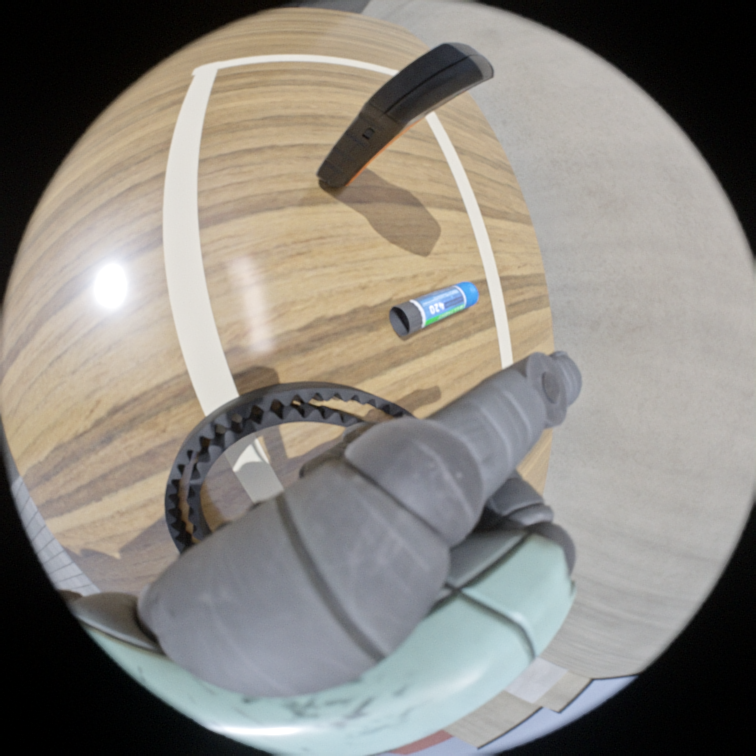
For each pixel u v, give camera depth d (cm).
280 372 16.6
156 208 8.7
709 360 14.5
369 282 19.2
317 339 17.7
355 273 18.5
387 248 19.6
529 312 34.0
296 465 18.0
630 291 30.2
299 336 17.0
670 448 28.0
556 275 44.9
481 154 25.3
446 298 20.6
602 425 47.9
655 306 25.7
